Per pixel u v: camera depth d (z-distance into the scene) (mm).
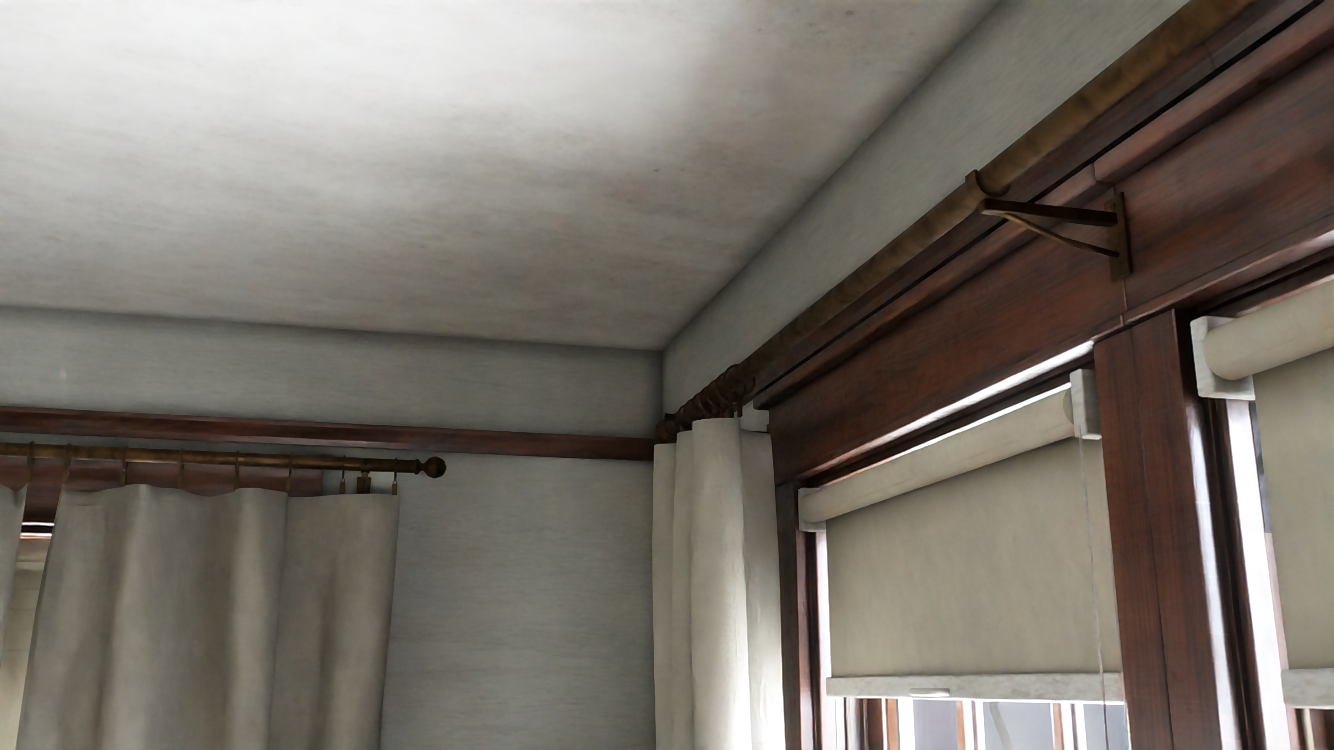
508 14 1298
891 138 1519
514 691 2360
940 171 1382
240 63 1399
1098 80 826
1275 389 872
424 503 2403
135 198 1787
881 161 1545
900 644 1433
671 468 1737
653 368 2594
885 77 1433
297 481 2332
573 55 1382
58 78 1434
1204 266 905
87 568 2116
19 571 2206
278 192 1766
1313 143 808
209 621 2179
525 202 1803
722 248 1994
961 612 1296
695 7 1285
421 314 2348
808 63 1401
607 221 1878
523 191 1763
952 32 1334
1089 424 1043
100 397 2298
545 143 1607
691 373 2369
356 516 2197
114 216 1856
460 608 2372
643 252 2012
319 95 1476
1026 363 1130
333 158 1652
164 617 2087
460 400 2471
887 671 1463
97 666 2072
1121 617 980
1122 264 998
